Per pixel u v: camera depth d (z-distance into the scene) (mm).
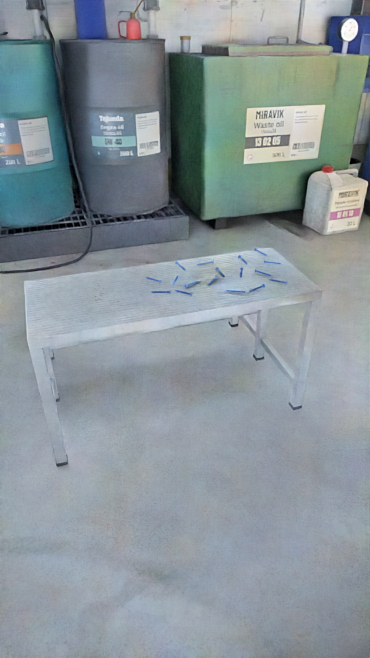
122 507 1208
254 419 1482
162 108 2531
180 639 944
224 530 1152
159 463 1332
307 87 2572
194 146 2699
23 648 929
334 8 3066
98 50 2226
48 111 2348
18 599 1011
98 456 1354
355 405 1535
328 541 1125
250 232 2858
